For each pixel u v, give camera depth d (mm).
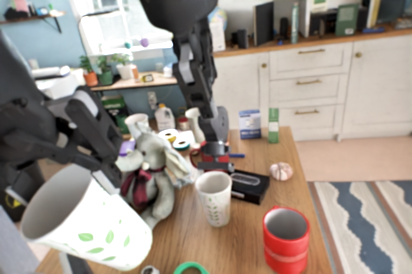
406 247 1294
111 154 209
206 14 242
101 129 197
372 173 1773
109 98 2633
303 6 1903
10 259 1143
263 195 662
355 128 2038
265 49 1821
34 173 1793
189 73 245
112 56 2475
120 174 250
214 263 536
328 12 1831
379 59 1771
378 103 1923
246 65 1916
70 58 2563
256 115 875
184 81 255
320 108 1996
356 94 1904
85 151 2473
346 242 1363
